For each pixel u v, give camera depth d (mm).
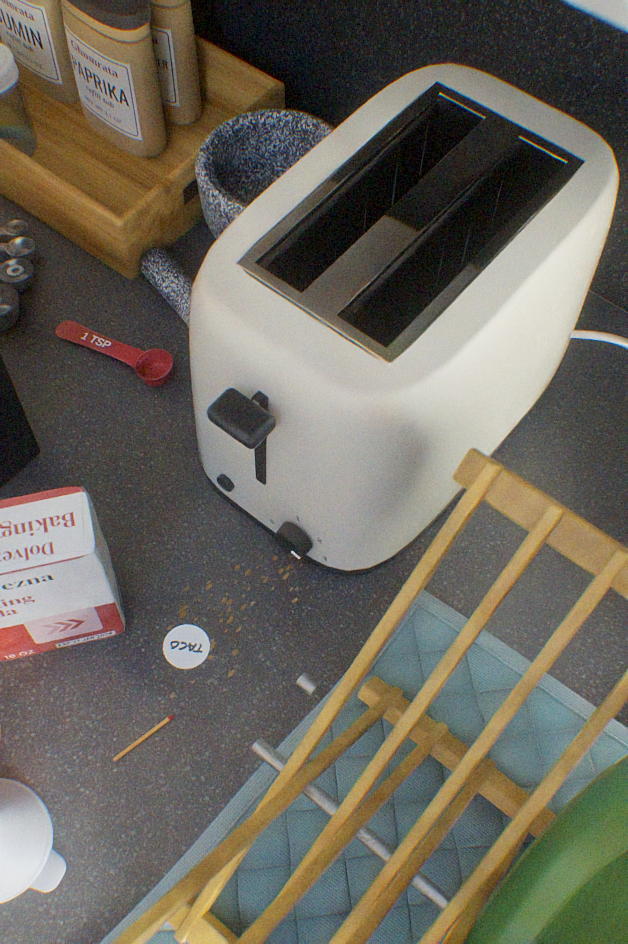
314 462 552
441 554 468
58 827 589
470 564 666
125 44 735
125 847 584
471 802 591
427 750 572
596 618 648
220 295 530
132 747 608
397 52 734
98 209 732
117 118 803
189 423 718
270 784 594
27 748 611
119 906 569
